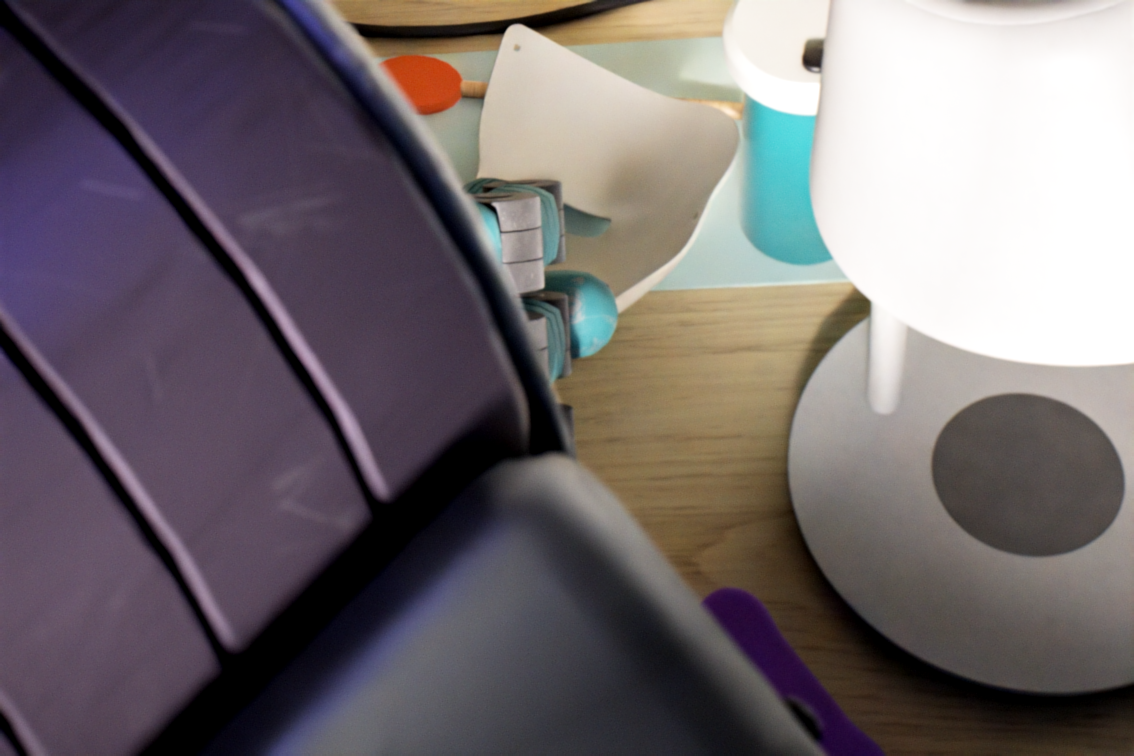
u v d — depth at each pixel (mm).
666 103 1178
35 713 230
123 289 236
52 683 231
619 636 255
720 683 258
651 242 1124
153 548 237
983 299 812
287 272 242
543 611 252
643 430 1111
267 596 245
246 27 245
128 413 234
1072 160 776
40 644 230
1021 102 775
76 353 233
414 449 253
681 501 1087
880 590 1031
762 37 1060
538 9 1264
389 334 247
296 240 242
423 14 1273
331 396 245
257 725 242
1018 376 1080
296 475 243
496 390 258
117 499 234
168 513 236
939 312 827
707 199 1095
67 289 234
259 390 241
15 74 241
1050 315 801
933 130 799
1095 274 789
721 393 1116
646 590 259
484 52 1251
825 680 1028
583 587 255
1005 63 772
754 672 265
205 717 244
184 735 243
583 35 1250
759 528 1074
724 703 257
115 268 236
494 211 782
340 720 244
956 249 811
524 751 249
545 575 253
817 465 1070
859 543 1045
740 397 1113
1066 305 797
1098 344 798
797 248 1136
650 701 254
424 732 246
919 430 1072
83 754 235
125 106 241
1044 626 1010
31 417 231
